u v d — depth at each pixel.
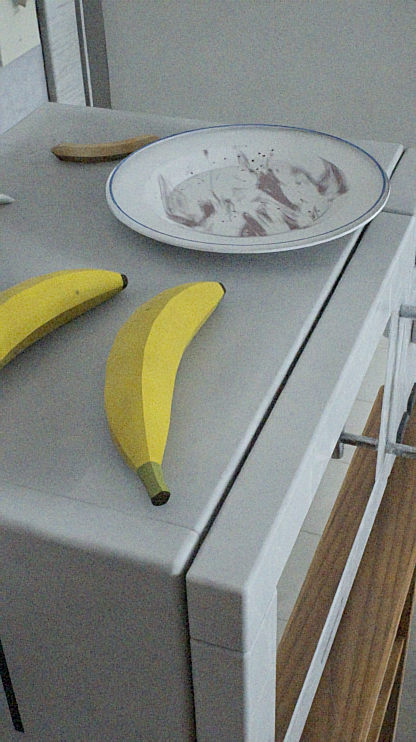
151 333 0.495
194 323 0.527
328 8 0.912
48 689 0.508
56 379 0.522
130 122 0.808
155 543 0.423
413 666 1.436
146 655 0.455
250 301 0.578
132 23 0.979
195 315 0.531
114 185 0.668
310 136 0.725
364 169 0.678
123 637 0.454
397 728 1.537
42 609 0.465
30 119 0.820
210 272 0.607
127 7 0.970
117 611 0.443
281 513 0.439
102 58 1.014
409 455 0.749
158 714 0.482
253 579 0.409
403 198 0.685
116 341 0.501
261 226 0.638
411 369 0.821
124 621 0.446
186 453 0.470
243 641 0.421
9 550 0.447
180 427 0.486
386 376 0.685
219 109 1.006
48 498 0.447
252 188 0.684
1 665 0.511
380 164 0.677
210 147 0.721
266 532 0.428
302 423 0.488
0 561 0.455
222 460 0.465
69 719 0.518
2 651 0.502
